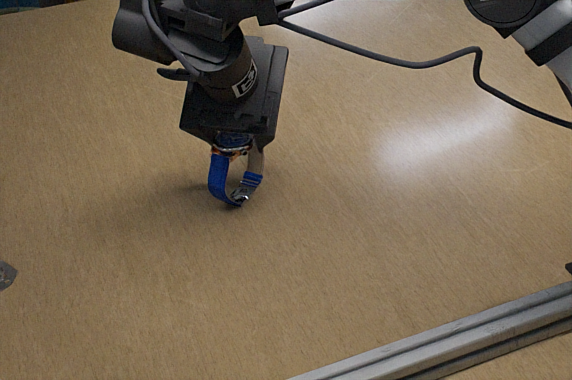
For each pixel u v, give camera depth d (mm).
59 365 806
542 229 964
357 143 1115
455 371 790
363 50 776
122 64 1305
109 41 1371
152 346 824
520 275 901
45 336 837
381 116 1170
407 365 762
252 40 940
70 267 921
